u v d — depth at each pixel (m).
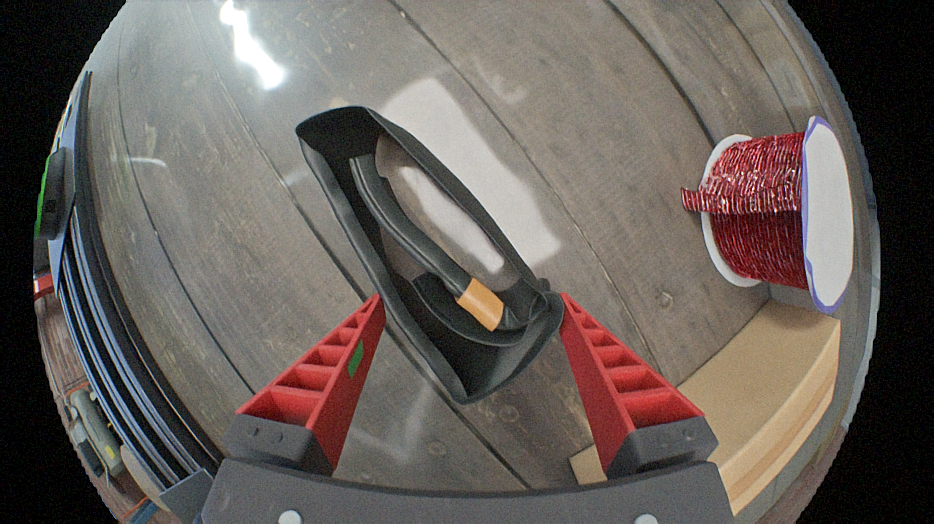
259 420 0.081
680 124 0.194
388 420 0.236
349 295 0.221
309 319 0.225
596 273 0.214
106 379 0.211
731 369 0.190
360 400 0.234
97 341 0.210
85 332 0.204
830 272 0.105
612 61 0.190
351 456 0.243
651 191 0.204
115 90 0.194
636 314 0.217
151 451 0.222
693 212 0.204
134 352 0.221
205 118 0.203
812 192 0.099
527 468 0.240
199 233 0.218
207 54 0.193
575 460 0.228
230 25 0.188
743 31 0.171
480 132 0.202
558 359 0.224
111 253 0.225
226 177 0.210
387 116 0.202
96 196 0.215
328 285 0.220
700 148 0.196
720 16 0.171
